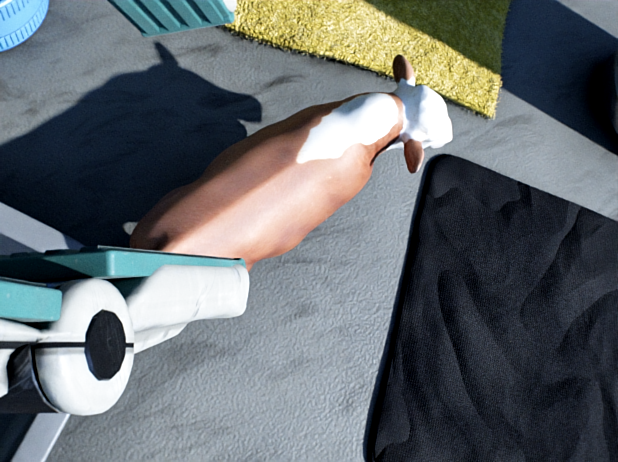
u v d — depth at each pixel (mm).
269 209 183
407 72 203
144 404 223
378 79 289
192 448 224
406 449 243
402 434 244
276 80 273
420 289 264
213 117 260
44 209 230
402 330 256
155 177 246
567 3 340
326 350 248
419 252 269
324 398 243
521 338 271
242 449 229
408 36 294
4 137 233
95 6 257
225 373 234
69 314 64
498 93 298
